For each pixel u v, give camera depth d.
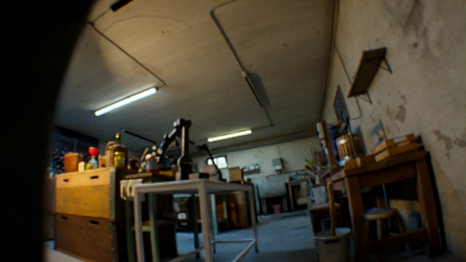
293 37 2.290
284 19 2.012
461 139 0.584
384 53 1.155
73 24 0.083
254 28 2.127
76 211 1.554
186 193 1.636
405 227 1.173
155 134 5.045
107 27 1.803
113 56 2.240
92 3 0.088
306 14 1.941
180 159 1.290
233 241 1.844
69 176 1.726
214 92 3.410
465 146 0.561
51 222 2.011
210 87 3.247
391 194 1.445
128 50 2.197
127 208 1.416
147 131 4.790
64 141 3.888
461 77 0.528
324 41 2.361
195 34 2.133
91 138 4.714
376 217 1.020
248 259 1.552
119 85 2.846
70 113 3.406
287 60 2.729
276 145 6.309
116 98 3.182
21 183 0.052
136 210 1.071
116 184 1.455
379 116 1.519
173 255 1.787
